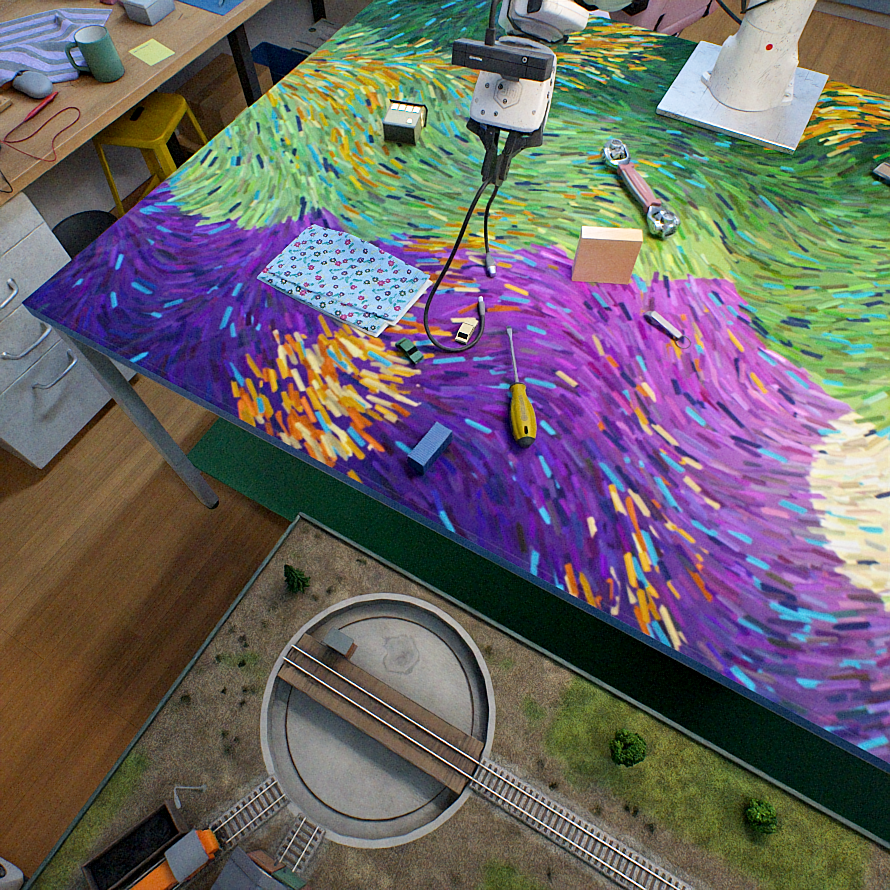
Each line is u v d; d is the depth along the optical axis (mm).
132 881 682
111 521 1795
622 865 680
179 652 1615
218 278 1082
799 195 1168
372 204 1169
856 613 790
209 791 723
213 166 1228
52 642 1631
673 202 1163
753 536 842
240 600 829
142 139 1851
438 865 686
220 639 807
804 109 1273
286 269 1073
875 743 718
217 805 716
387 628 835
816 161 1215
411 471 895
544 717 757
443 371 980
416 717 756
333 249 1095
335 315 1029
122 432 1940
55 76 1559
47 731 1527
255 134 1275
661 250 1103
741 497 870
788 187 1179
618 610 795
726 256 1094
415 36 1445
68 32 1643
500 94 836
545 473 891
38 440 1767
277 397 960
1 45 1630
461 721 778
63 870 687
